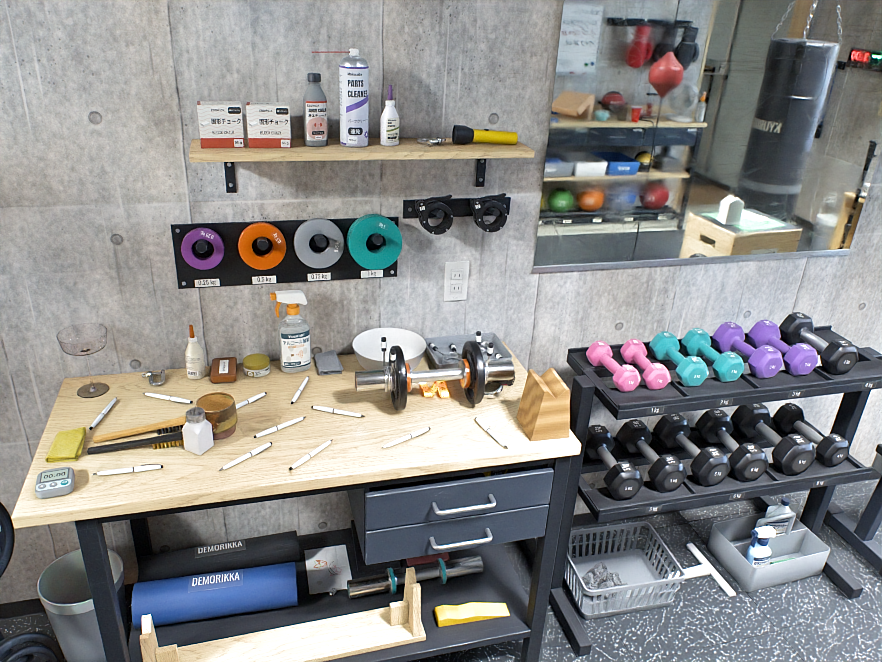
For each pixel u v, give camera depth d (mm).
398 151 1656
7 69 1510
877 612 2303
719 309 2322
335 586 2066
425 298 2017
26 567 2057
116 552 2116
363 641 1881
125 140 1631
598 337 2241
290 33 1625
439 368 1925
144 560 2006
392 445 1628
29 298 1729
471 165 1879
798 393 1974
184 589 1890
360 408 1767
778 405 2597
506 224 1982
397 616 1918
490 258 2016
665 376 1895
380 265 1858
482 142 1764
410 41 1702
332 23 1639
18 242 1666
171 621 1882
